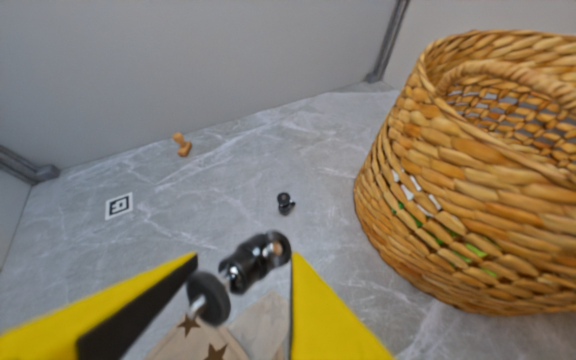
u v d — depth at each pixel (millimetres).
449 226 234
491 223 197
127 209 454
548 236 170
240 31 480
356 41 638
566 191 147
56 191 487
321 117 646
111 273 373
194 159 544
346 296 345
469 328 316
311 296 72
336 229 418
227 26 461
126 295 74
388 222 326
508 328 315
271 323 322
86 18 361
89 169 528
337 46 621
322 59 631
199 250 396
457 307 330
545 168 152
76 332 56
